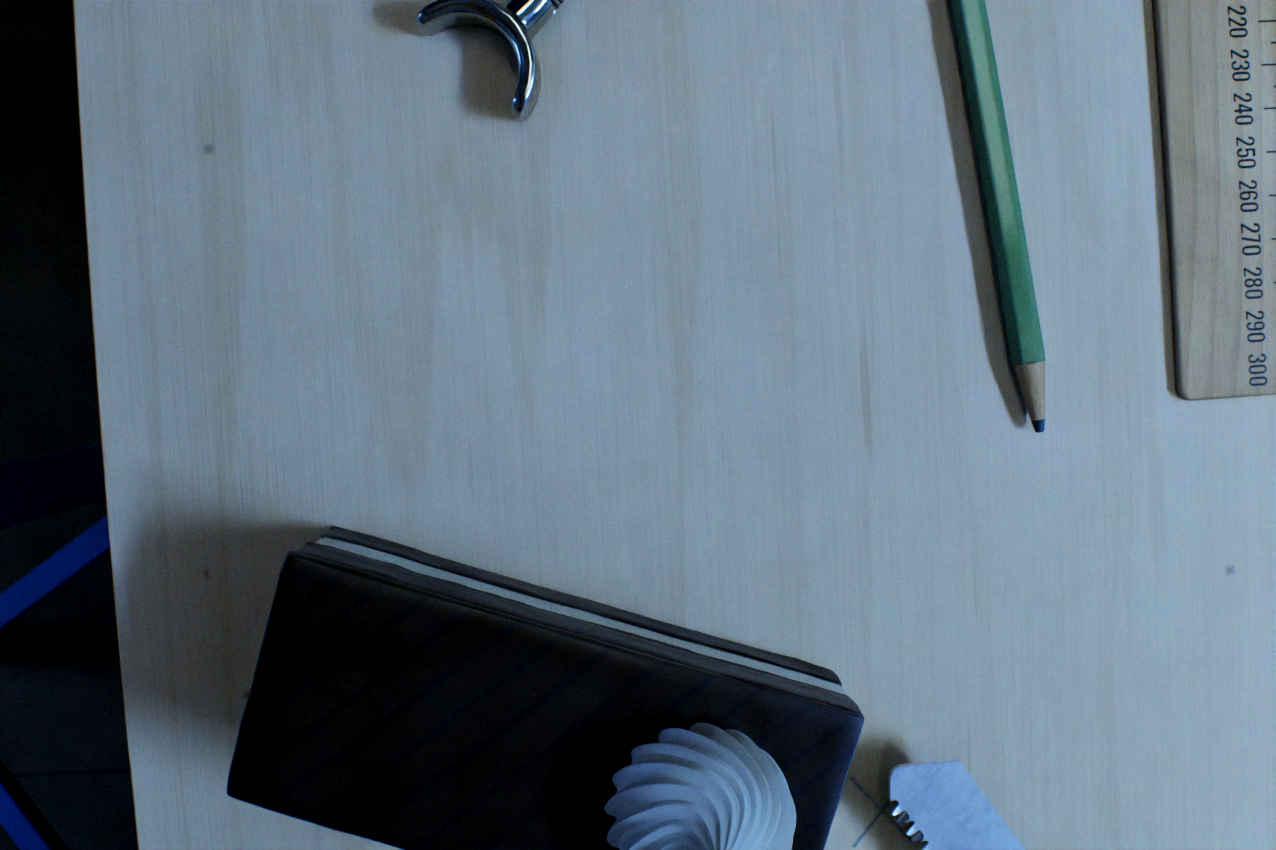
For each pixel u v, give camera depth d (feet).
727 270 0.971
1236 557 0.994
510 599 0.901
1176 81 0.962
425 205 0.963
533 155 0.963
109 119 0.953
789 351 0.976
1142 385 0.985
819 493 0.983
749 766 0.808
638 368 0.974
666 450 0.978
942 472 0.984
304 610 0.841
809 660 0.990
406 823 0.851
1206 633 0.997
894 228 0.973
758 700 0.853
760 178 0.968
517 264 0.967
